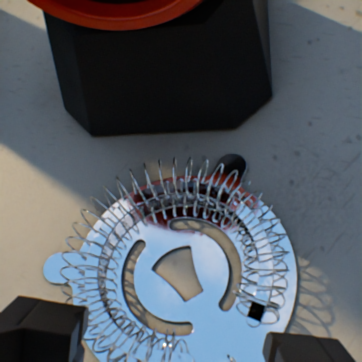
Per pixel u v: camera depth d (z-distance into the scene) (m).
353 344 0.149
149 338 0.161
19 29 0.264
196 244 0.176
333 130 0.192
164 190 0.177
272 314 0.158
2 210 0.201
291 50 0.219
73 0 0.161
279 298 0.160
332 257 0.165
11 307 0.085
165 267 0.175
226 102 0.190
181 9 0.155
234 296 0.164
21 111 0.230
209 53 0.174
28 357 0.078
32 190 0.204
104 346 0.162
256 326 0.156
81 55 0.180
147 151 0.203
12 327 0.076
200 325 0.160
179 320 0.162
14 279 0.183
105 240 0.177
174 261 0.175
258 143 0.195
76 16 0.160
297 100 0.203
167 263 0.175
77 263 0.181
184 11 0.155
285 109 0.202
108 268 0.177
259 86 0.197
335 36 0.218
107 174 0.201
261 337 0.155
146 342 0.160
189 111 0.195
